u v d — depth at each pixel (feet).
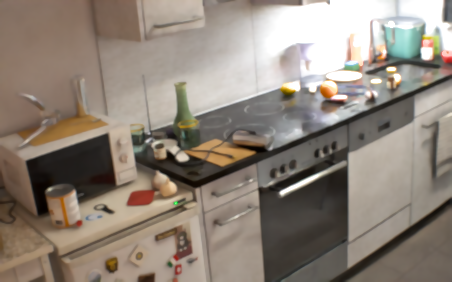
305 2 8.607
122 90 8.222
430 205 10.889
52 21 7.326
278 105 9.275
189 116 8.048
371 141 9.078
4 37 6.948
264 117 8.785
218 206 7.312
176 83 8.005
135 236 6.442
